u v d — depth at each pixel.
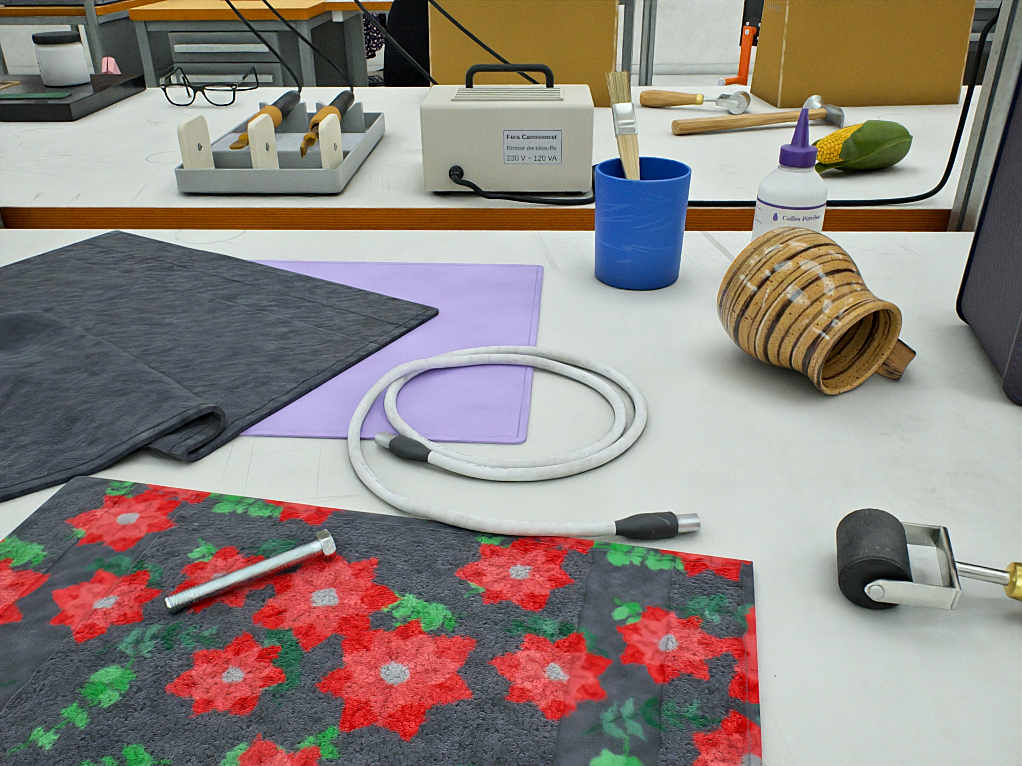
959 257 0.838
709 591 0.421
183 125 1.012
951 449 0.539
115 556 0.449
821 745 0.348
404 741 0.347
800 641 0.398
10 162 1.198
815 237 0.596
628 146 0.782
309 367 0.632
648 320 0.714
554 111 0.978
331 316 0.712
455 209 0.995
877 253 0.850
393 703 0.363
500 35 1.484
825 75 1.469
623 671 0.378
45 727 0.354
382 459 0.534
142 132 1.359
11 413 0.572
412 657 0.386
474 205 1.002
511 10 1.466
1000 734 0.352
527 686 0.371
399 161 1.185
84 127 1.396
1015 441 0.546
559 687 0.370
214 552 0.451
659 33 6.327
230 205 1.010
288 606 0.415
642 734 0.349
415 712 0.359
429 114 0.984
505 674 0.377
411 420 0.571
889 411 0.581
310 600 0.419
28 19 3.274
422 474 0.520
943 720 0.358
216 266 0.817
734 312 0.607
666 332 0.693
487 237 0.902
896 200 0.984
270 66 3.322
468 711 0.359
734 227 0.994
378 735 0.349
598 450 0.531
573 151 0.999
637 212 0.733
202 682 0.374
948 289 0.767
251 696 0.367
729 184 1.071
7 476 0.514
